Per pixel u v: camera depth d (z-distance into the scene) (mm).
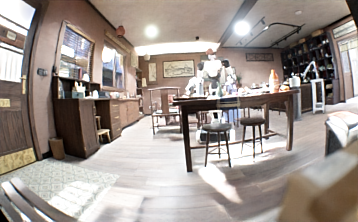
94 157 1402
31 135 808
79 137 1320
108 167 1218
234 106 1284
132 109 3735
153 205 726
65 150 1270
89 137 1470
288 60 5876
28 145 708
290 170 949
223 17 3555
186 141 1277
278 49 6339
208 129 1316
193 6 2988
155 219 581
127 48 4339
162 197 833
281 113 3682
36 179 489
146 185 987
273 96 1329
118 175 1091
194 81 2261
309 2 2410
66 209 394
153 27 3845
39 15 948
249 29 4324
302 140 1521
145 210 659
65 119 1322
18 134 598
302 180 97
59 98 1367
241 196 783
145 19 3335
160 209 689
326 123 846
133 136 2573
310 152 1132
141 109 5148
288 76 5943
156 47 5594
